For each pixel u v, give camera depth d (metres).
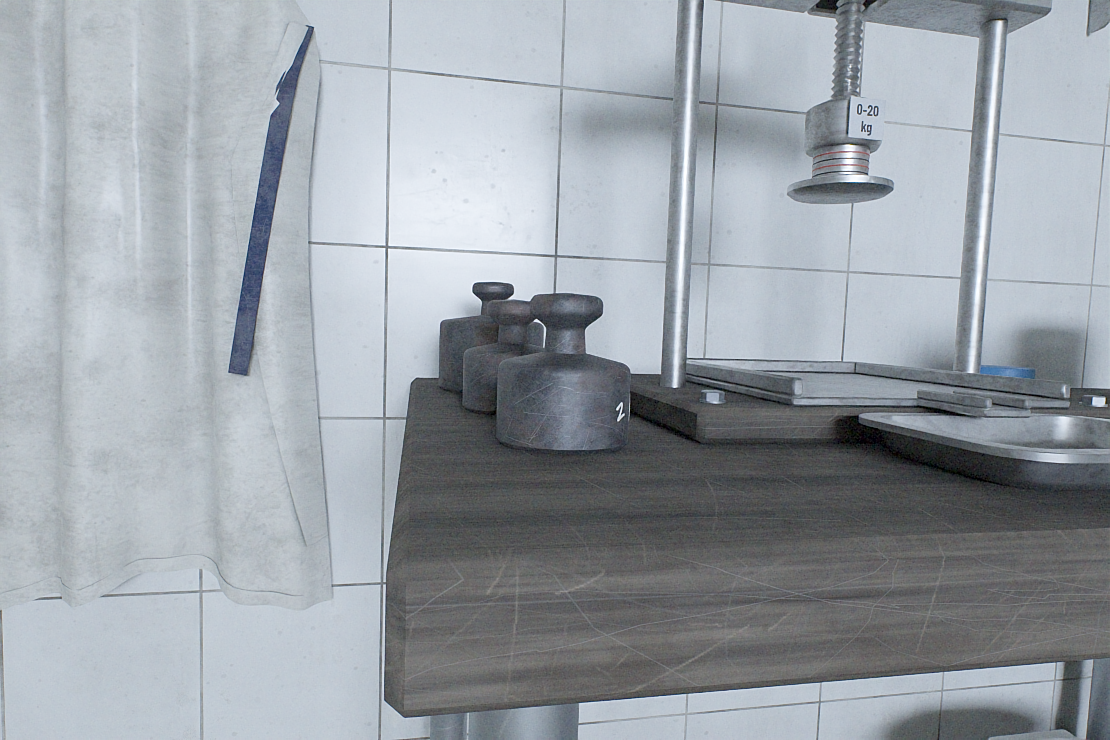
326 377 0.755
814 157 0.530
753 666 0.209
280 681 0.771
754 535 0.218
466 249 0.775
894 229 0.885
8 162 0.643
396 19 0.740
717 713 0.889
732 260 0.843
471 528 0.216
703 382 0.530
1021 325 0.938
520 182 0.781
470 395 0.487
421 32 0.746
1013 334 0.936
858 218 0.873
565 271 0.801
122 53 0.635
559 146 0.787
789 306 0.863
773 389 0.426
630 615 0.199
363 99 0.740
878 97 0.865
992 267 0.920
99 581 0.665
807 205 0.857
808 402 0.407
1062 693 1.004
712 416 0.384
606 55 0.790
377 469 0.775
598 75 0.790
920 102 0.878
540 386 0.339
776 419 0.392
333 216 0.743
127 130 0.641
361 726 0.795
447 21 0.751
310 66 0.680
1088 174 0.940
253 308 0.664
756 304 0.854
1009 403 0.387
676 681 0.204
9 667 0.713
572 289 0.804
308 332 0.716
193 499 0.714
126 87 0.638
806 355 0.874
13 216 0.651
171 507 0.702
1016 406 0.382
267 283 0.668
